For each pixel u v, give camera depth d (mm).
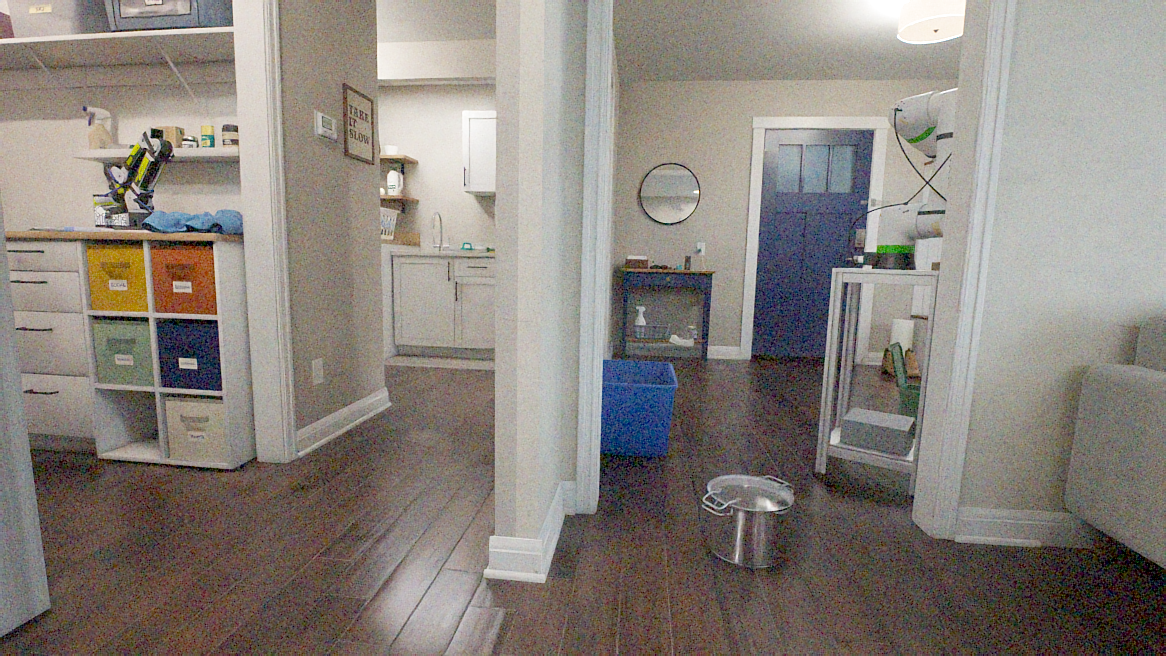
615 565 1538
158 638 1191
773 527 1520
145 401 2377
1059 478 1662
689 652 1198
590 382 1787
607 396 2357
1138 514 1362
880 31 3530
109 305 2095
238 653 1156
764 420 2992
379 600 1354
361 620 1277
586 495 1839
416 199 4991
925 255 4583
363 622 1270
